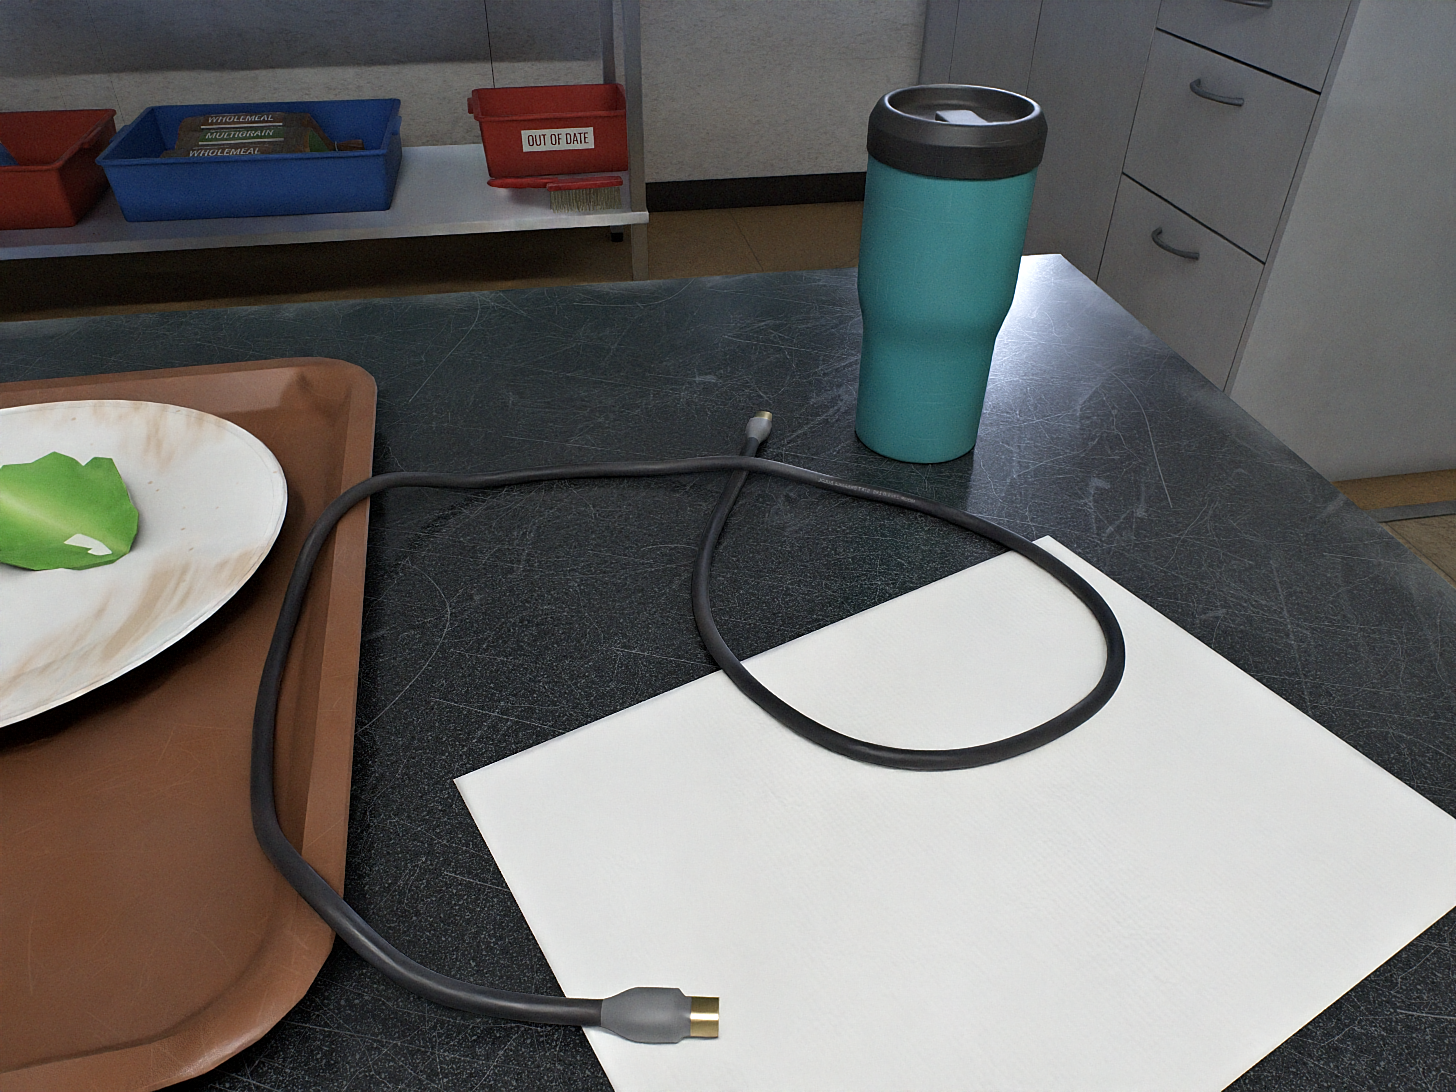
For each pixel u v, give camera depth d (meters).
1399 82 1.490
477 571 0.489
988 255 0.494
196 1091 0.298
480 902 0.348
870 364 0.553
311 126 2.404
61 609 0.450
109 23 2.511
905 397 0.545
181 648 0.440
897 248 0.500
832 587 0.482
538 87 2.556
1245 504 0.540
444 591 0.477
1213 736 0.411
